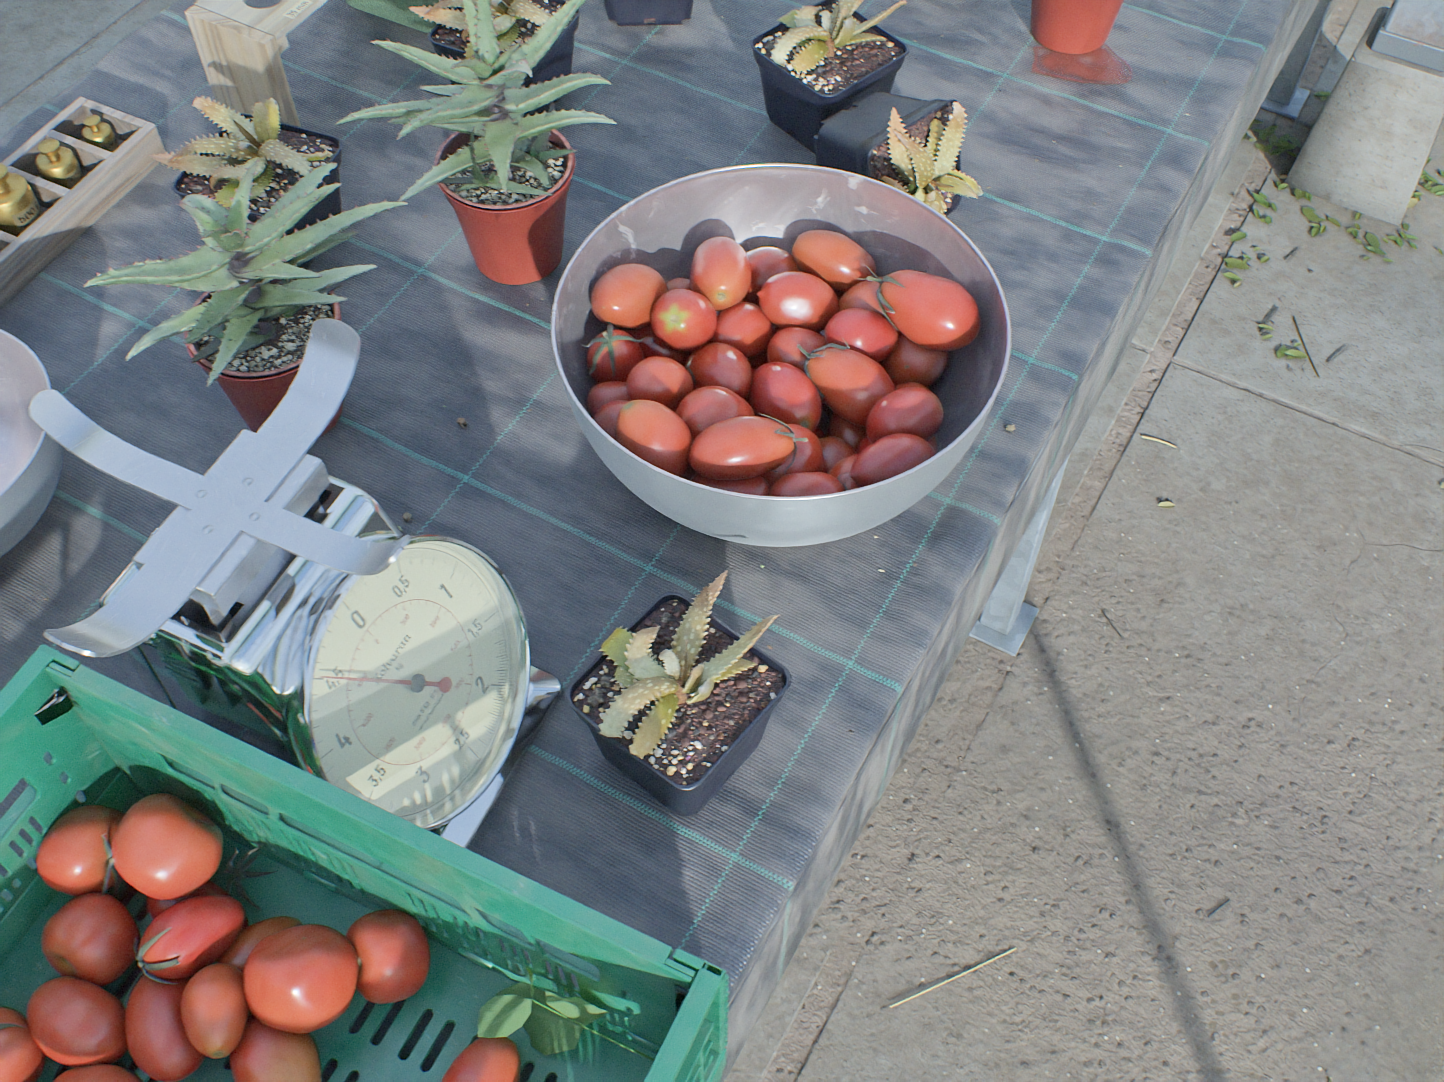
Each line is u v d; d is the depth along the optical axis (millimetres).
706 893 845
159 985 760
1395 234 2295
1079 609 1882
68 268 1145
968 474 1027
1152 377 2122
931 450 920
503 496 1014
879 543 992
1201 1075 1540
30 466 922
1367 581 1910
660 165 1217
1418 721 1787
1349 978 1601
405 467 1030
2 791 752
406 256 1154
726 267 1004
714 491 862
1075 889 1660
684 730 830
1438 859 1684
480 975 804
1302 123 2452
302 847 786
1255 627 1866
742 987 842
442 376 1080
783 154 1226
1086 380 1133
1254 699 1805
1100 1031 1567
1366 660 1840
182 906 768
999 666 1832
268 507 742
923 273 986
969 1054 1552
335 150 1120
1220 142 1298
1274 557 1932
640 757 803
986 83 1282
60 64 2543
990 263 1150
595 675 850
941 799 1725
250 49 1159
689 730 828
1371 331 2172
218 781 760
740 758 876
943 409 1021
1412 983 1599
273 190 1094
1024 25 1331
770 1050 1556
